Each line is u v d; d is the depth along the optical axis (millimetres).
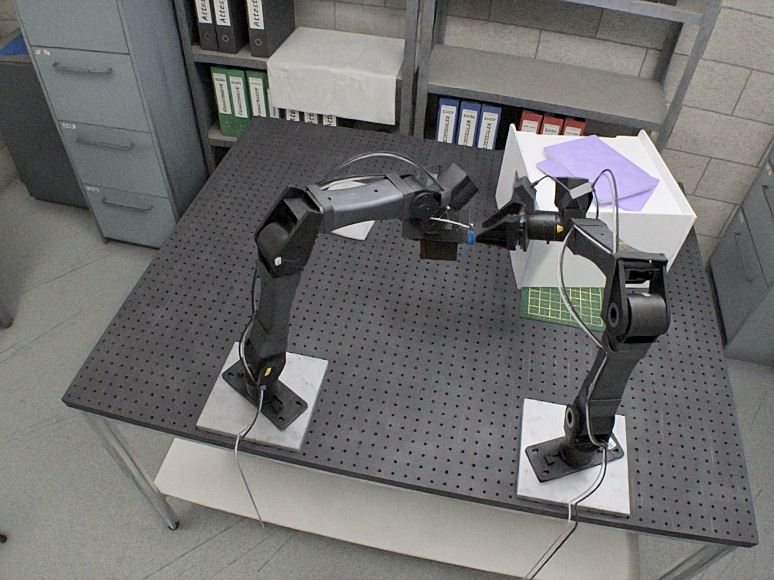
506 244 1166
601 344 878
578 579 1464
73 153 2211
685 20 1596
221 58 2055
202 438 1110
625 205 1289
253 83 2140
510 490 1055
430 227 1066
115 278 2450
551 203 1295
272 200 1607
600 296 1402
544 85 1981
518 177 1473
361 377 1217
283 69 2028
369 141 1829
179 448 1681
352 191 948
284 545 1719
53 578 1590
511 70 2048
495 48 2143
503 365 1253
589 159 1377
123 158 2169
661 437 1140
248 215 1559
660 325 816
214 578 1636
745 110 2064
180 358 1228
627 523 1014
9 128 2441
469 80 1977
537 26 2044
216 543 1709
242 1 2005
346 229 1511
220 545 1706
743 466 1096
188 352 1240
